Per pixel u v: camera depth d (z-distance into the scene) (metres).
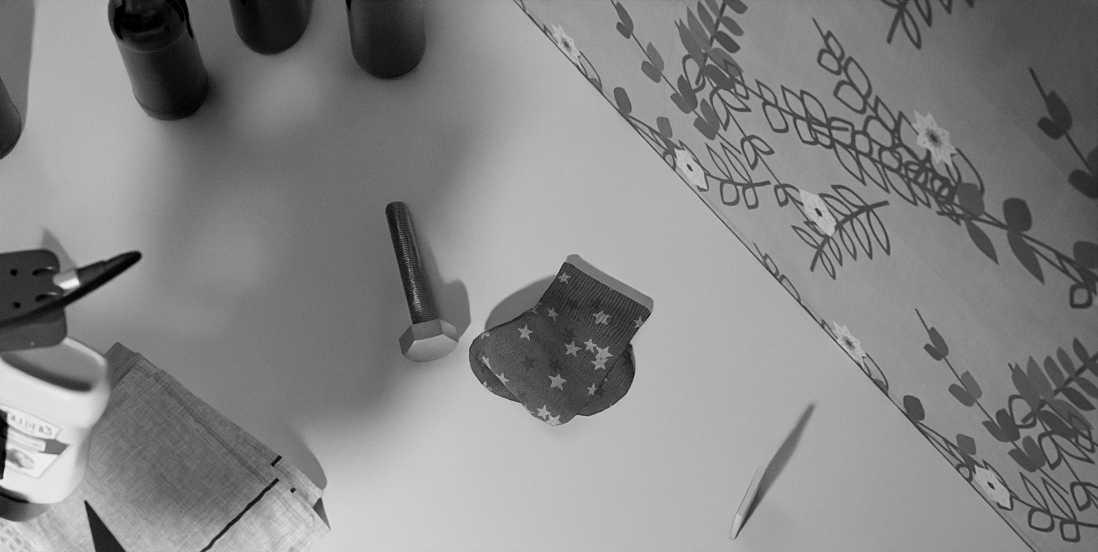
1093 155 1.092
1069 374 1.272
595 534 1.487
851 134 1.315
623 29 1.520
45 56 1.641
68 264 1.566
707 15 1.383
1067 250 1.178
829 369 1.544
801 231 1.479
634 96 1.585
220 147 1.610
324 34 1.655
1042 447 1.370
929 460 1.516
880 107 1.259
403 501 1.494
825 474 1.510
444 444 1.513
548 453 1.512
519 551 1.481
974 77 1.144
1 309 1.038
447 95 1.634
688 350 1.548
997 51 1.107
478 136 1.619
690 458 1.513
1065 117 1.092
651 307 1.562
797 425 1.525
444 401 1.527
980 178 1.210
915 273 1.365
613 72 1.590
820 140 1.359
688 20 1.414
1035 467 1.398
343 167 1.606
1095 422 1.283
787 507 1.499
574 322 1.537
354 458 1.507
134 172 1.600
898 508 1.500
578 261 1.577
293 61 1.644
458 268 1.572
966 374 1.397
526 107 1.631
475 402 1.527
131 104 1.625
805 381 1.540
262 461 1.477
